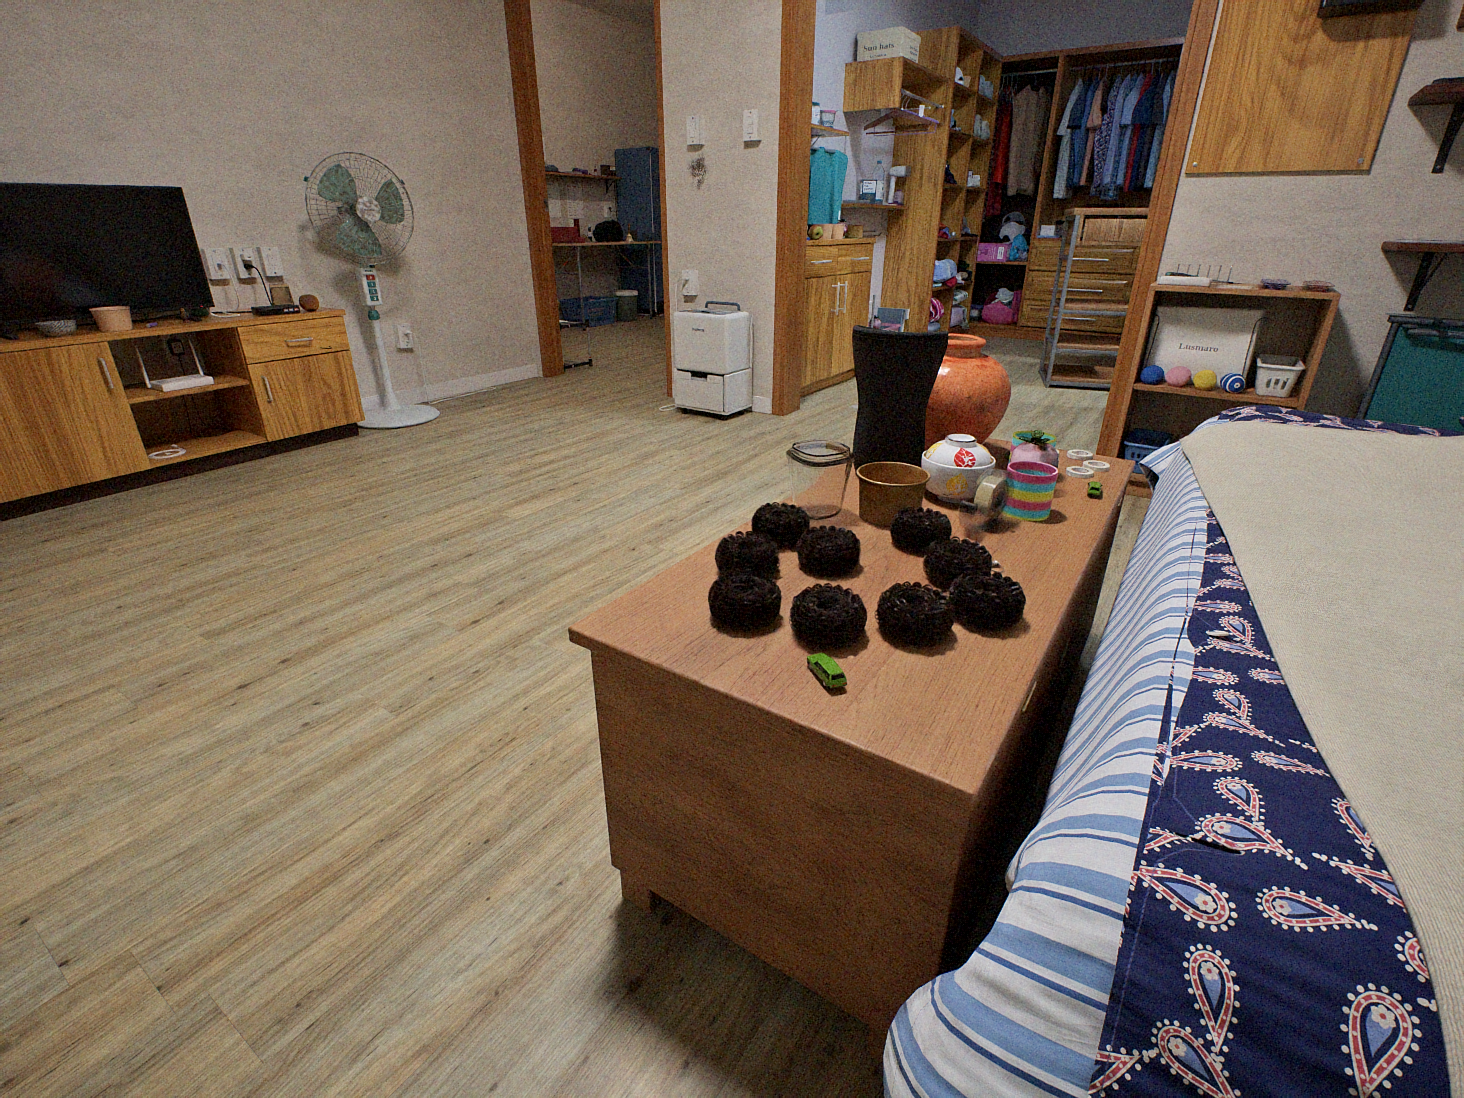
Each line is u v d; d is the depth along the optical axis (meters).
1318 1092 0.319
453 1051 0.825
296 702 1.432
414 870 1.059
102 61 2.502
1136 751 0.513
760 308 3.450
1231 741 0.493
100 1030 0.841
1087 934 0.402
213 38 2.750
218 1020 0.854
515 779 1.235
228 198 2.921
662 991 0.892
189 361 2.943
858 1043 0.835
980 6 5.798
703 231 3.479
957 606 0.855
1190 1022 0.352
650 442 3.143
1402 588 0.699
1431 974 0.323
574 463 2.867
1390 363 2.147
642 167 6.843
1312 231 2.234
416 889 1.029
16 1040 0.828
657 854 0.908
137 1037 0.834
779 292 3.350
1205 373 2.291
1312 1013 0.330
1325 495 0.932
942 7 5.205
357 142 3.288
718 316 3.281
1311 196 2.207
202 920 0.979
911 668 0.749
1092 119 5.185
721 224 3.411
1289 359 2.342
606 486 2.616
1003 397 1.316
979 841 0.720
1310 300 2.283
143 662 1.560
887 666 0.752
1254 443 1.147
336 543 2.148
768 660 0.763
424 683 1.493
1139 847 0.417
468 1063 0.813
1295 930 0.351
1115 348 4.025
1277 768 0.457
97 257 2.426
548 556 2.065
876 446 1.246
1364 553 0.774
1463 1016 0.307
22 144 2.386
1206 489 0.996
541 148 4.036
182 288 2.651
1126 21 5.312
